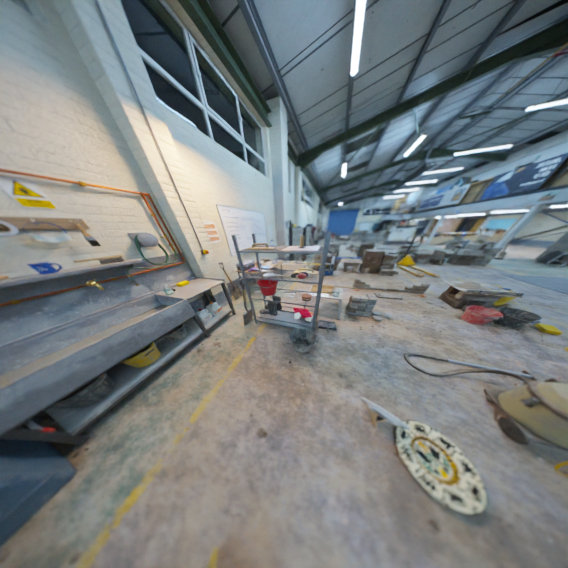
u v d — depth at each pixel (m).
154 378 1.398
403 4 2.100
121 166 1.247
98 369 0.958
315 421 1.045
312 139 4.641
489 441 0.920
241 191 2.750
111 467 0.873
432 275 3.792
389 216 12.419
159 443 0.965
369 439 0.947
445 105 4.565
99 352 0.948
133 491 0.788
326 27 2.144
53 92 0.917
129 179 1.308
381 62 2.819
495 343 1.651
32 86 0.856
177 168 1.514
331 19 2.075
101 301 1.273
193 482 0.810
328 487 0.778
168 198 1.486
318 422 1.039
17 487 0.671
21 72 0.822
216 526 0.687
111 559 0.625
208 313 2.012
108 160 1.175
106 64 0.989
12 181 0.850
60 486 0.797
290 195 5.288
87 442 0.978
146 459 0.898
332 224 20.831
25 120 0.855
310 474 0.822
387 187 15.215
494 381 1.261
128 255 1.396
